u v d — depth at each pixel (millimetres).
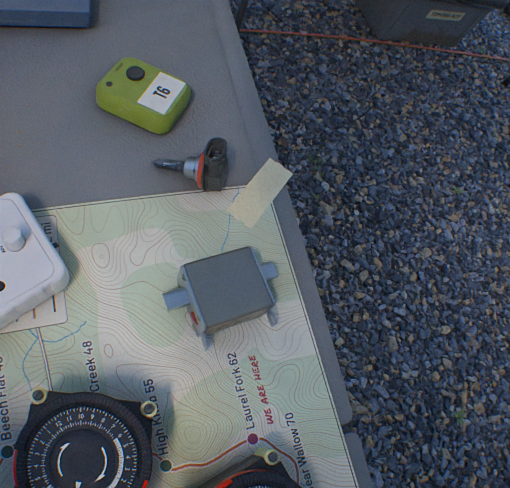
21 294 239
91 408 205
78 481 188
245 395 275
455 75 1798
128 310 275
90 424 200
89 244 285
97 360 257
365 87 1564
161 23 389
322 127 1413
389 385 1119
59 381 246
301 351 298
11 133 301
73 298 268
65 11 336
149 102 321
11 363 242
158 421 254
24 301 239
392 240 1312
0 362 240
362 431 1047
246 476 213
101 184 306
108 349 262
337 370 302
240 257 280
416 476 1030
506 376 1233
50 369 247
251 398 275
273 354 291
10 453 223
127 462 198
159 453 246
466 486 1065
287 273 319
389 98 1576
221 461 254
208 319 258
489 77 1888
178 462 247
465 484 1056
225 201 328
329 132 1412
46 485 184
